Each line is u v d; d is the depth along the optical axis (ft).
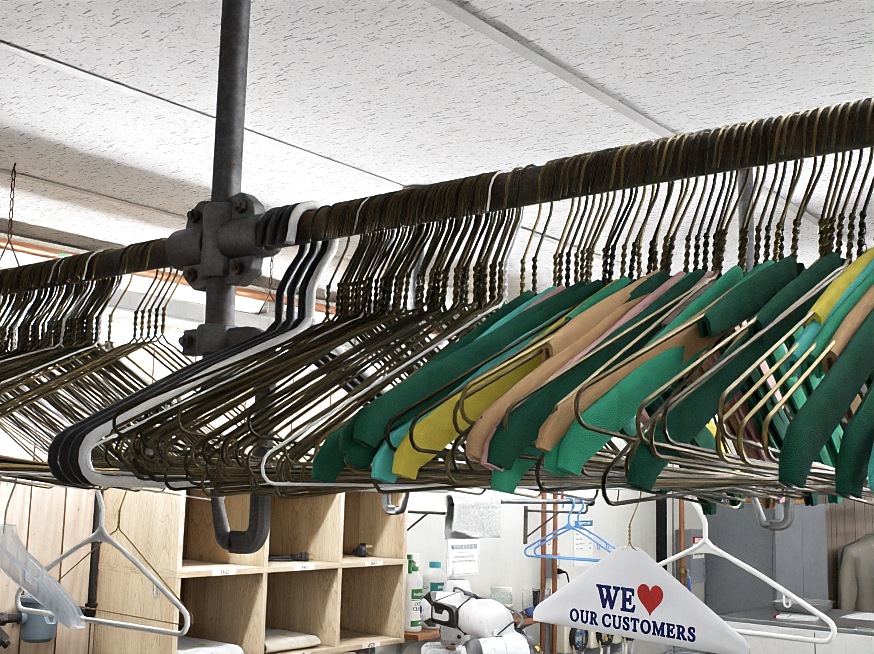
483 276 2.601
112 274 3.548
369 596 11.352
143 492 9.308
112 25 4.901
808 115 2.074
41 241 8.754
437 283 2.683
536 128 6.145
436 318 2.435
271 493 2.180
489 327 2.321
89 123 6.260
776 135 2.091
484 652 8.961
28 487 9.138
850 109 2.045
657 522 17.278
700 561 18.391
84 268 3.548
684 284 2.126
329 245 3.035
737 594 18.683
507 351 2.083
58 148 6.752
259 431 2.207
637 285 2.142
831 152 2.092
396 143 6.479
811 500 2.651
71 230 9.015
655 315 1.988
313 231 2.937
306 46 5.074
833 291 1.767
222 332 3.129
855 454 1.336
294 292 3.003
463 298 2.623
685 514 18.733
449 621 9.734
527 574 14.843
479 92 5.607
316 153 6.729
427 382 1.900
